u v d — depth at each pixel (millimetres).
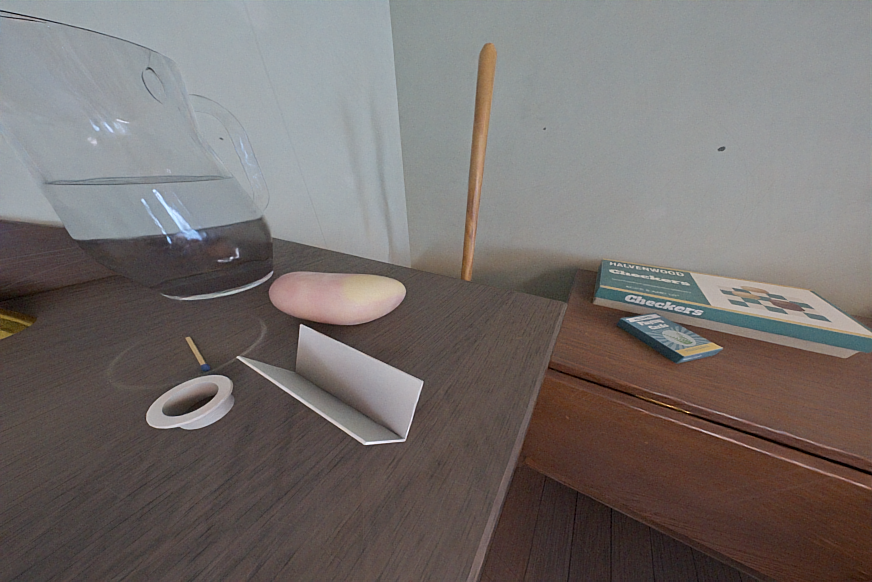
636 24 368
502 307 237
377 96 537
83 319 214
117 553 88
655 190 468
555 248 620
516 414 138
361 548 90
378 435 106
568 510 666
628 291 401
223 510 99
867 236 386
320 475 111
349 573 85
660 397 276
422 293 260
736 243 460
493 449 121
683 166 432
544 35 416
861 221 380
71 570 85
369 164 583
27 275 242
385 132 589
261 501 102
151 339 191
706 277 452
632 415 285
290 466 114
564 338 358
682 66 371
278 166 425
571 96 445
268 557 88
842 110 333
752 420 247
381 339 193
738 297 386
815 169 371
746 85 355
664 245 513
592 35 393
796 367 311
